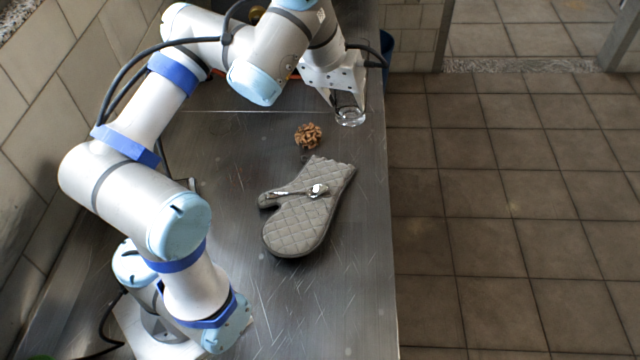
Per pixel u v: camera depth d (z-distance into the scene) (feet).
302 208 3.079
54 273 2.622
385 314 2.692
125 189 1.481
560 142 7.543
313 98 4.047
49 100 2.611
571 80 8.610
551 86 8.514
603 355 5.259
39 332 2.493
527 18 10.112
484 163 7.295
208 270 1.832
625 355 5.262
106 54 3.213
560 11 10.254
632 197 6.742
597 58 8.963
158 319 2.422
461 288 5.873
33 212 2.494
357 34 4.711
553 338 5.407
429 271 6.050
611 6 10.314
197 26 1.698
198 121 3.897
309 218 3.007
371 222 3.135
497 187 6.957
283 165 3.520
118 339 2.650
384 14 8.003
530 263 6.077
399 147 7.600
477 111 8.127
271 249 2.870
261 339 2.619
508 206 6.727
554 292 5.792
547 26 9.868
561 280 5.898
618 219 6.493
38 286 2.545
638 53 8.361
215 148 3.671
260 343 2.604
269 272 2.906
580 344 5.351
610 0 10.489
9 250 2.322
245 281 2.869
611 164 7.183
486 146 7.544
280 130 3.785
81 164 1.566
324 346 2.580
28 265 2.462
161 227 1.399
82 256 2.883
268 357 2.550
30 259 2.477
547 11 10.275
